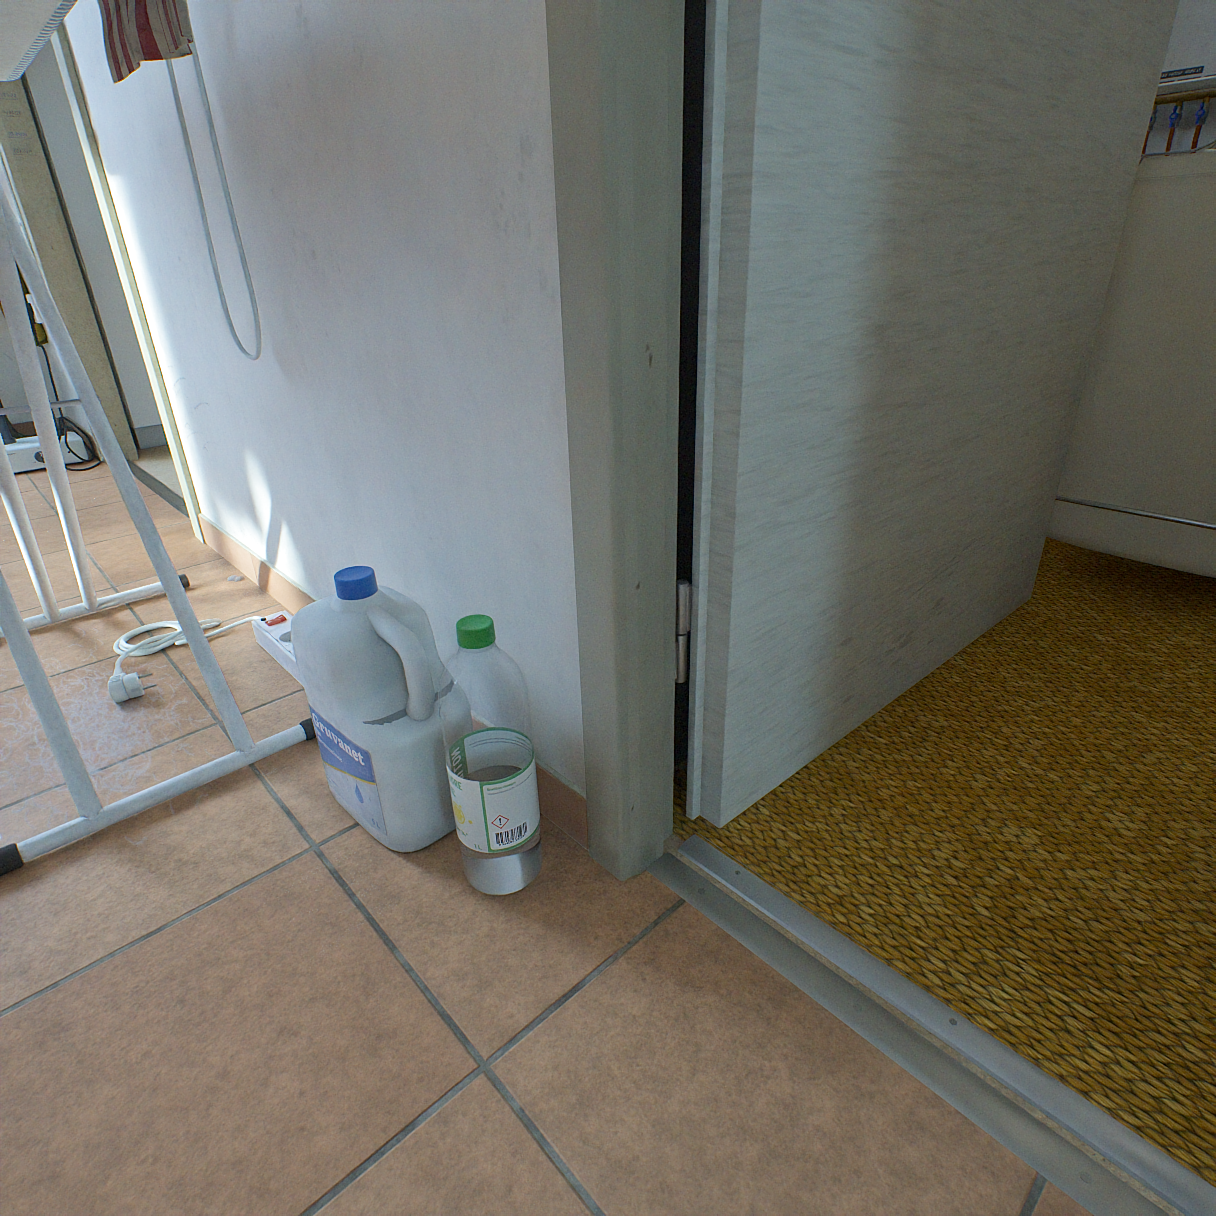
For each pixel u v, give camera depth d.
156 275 1.322
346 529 1.026
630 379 0.538
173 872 0.774
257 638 1.222
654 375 0.551
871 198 0.628
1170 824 0.789
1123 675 1.053
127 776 0.922
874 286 0.672
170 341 1.391
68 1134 0.544
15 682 1.140
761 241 0.555
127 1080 0.578
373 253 0.736
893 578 0.890
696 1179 0.505
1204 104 2.455
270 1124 0.546
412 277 0.697
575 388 0.558
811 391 0.658
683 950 0.670
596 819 0.742
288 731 0.958
